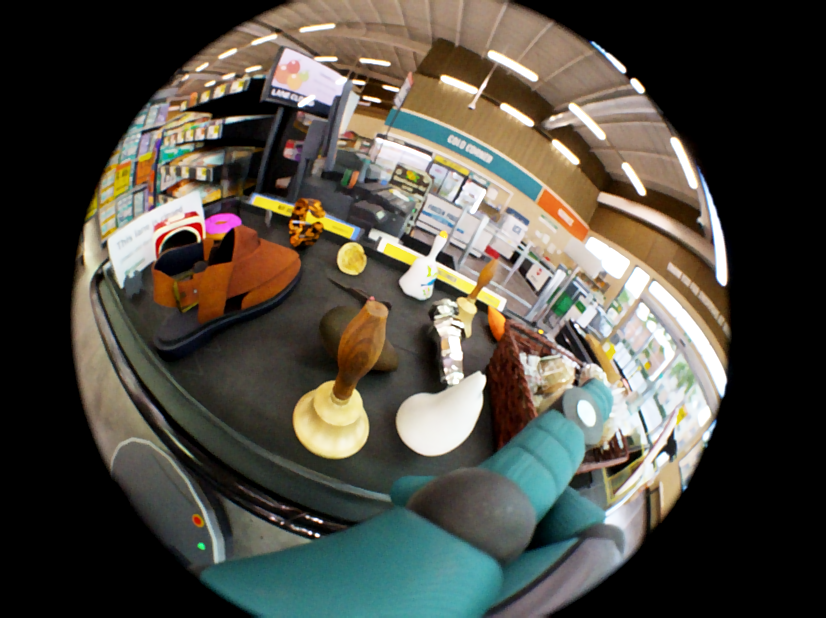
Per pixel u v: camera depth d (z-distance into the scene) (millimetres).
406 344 345
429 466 205
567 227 6061
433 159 5288
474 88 3930
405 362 315
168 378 115
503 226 6133
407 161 5896
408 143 5043
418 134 5342
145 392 86
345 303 358
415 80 4052
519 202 6099
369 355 120
